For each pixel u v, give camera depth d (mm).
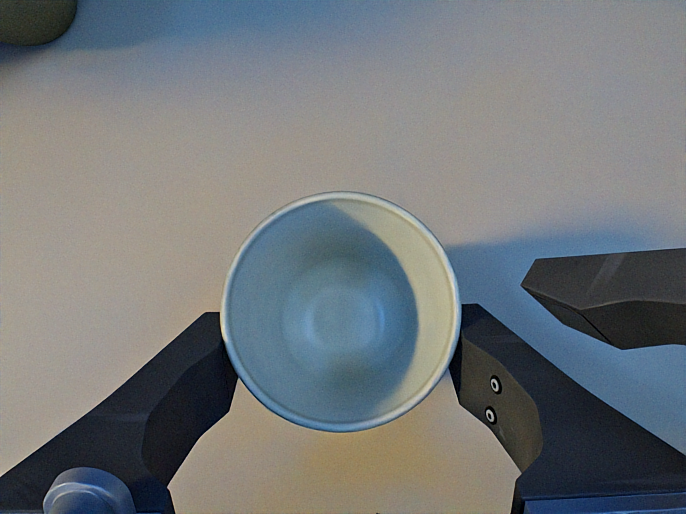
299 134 277
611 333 138
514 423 147
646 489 110
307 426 161
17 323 260
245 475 247
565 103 279
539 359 152
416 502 244
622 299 125
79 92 282
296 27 288
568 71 282
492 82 282
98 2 292
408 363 200
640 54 284
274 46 286
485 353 156
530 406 138
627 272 127
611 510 107
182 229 268
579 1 290
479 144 275
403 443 249
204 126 278
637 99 279
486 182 272
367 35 287
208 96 281
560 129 277
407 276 213
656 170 272
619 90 280
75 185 273
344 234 208
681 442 248
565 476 114
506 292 261
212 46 287
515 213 268
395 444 249
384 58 285
